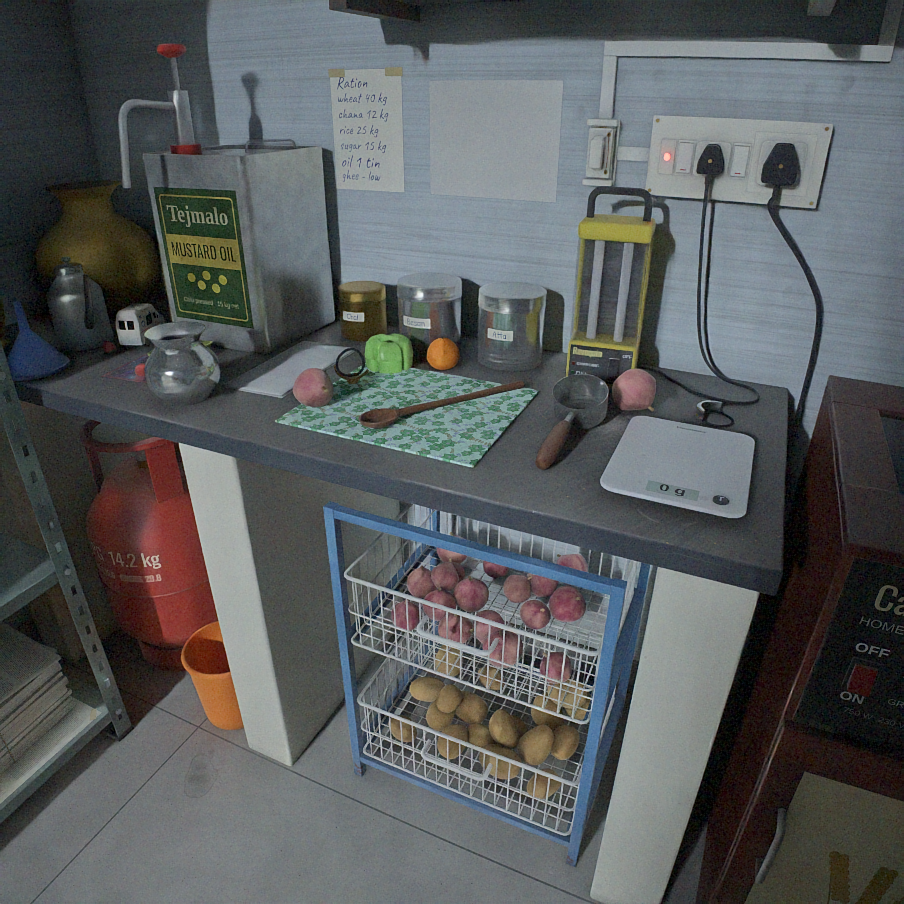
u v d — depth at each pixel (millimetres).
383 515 1522
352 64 1176
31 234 1418
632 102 1019
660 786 937
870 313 1007
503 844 1224
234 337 1237
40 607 1546
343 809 1285
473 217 1210
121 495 1385
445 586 1218
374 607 1253
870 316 1009
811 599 740
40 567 1196
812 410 1108
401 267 1317
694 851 1206
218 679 1349
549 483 831
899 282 972
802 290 1035
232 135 1344
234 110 1316
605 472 819
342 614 1136
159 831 1234
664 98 998
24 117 1344
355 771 1348
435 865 1188
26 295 1438
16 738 1254
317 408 1015
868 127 904
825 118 922
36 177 1399
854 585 644
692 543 720
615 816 1006
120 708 1393
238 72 1275
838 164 940
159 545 1385
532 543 1349
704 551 708
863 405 894
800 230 999
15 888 1124
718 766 1291
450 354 1141
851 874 785
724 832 974
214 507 1082
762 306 1071
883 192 931
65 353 1243
